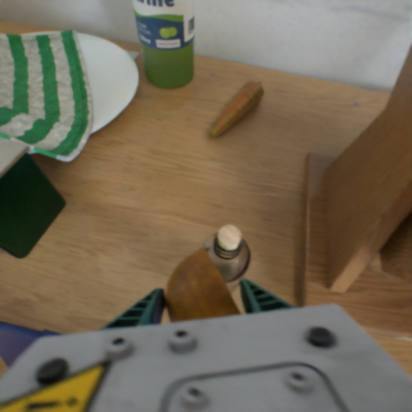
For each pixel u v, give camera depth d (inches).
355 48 17.51
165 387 2.06
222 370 2.20
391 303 9.67
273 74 18.11
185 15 13.08
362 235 8.02
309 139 14.91
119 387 2.09
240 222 11.64
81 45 16.50
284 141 14.63
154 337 2.72
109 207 11.45
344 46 17.55
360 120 16.29
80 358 2.47
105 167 12.58
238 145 14.14
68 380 2.18
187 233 11.13
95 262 10.12
